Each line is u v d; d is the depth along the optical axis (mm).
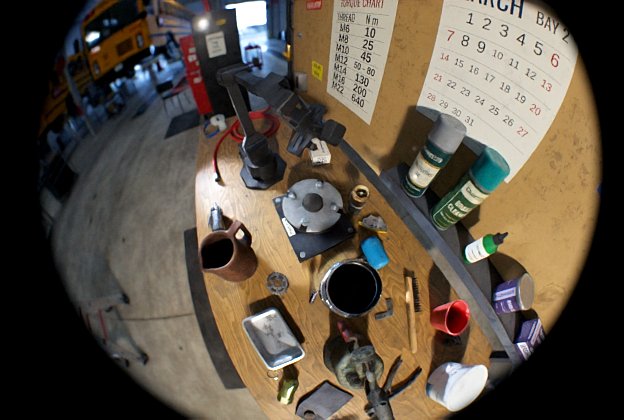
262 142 629
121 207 1209
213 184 642
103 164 1665
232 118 1020
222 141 846
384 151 521
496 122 189
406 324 309
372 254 433
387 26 319
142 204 1324
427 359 205
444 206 281
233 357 223
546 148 102
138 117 2984
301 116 340
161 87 2307
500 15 91
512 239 176
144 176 1620
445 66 245
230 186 642
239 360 220
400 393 134
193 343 560
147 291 716
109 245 820
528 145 136
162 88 2336
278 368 222
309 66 776
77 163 1520
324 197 508
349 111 621
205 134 860
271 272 430
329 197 509
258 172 631
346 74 551
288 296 383
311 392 169
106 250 759
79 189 1082
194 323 689
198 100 2265
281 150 808
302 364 238
